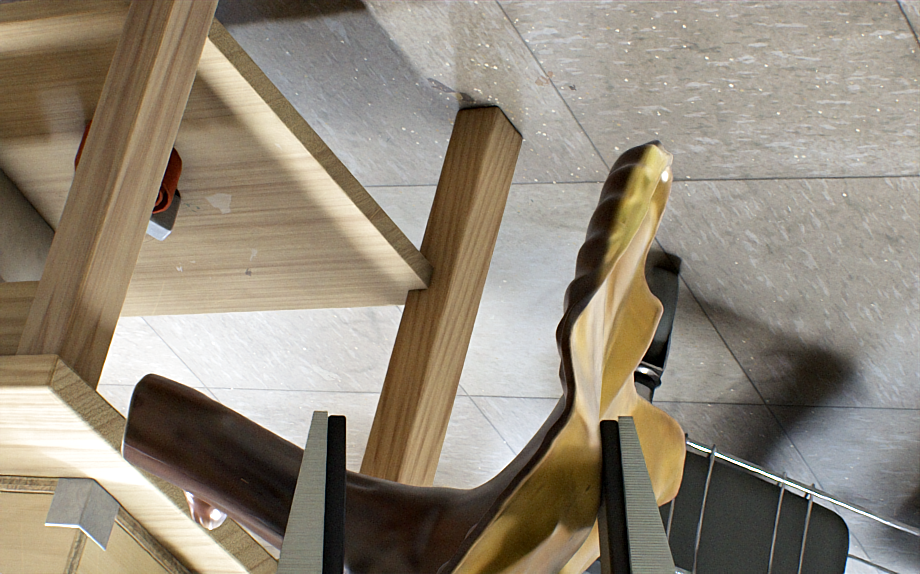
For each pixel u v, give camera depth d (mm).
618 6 1944
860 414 2322
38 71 1966
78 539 1763
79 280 1726
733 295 2225
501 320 2384
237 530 1824
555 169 2151
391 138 2189
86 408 1710
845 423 2344
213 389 2686
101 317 1738
